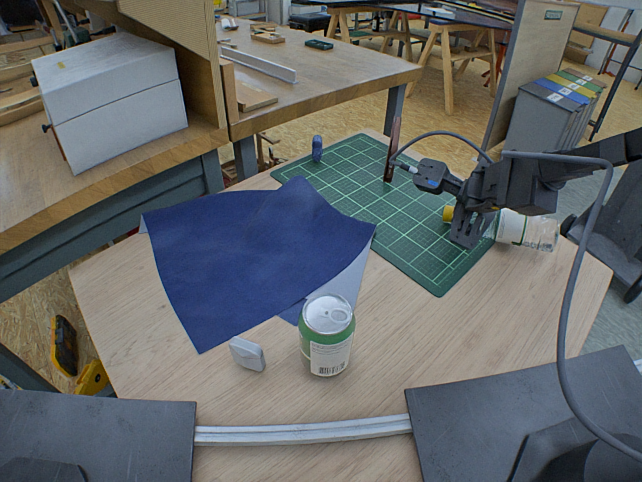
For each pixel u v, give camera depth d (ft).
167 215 2.129
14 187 1.794
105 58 1.849
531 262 1.990
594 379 1.344
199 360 1.513
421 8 8.580
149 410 1.245
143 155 1.999
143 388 1.393
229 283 1.795
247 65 3.257
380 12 19.023
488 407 1.293
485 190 1.428
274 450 1.253
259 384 1.450
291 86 2.862
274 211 2.032
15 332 4.031
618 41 6.991
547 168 1.053
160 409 1.254
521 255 2.030
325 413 1.370
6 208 1.644
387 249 2.026
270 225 2.022
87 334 4.154
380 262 1.966
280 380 1.468
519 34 5.495
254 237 2.006
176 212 2.146
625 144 0.738
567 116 5.533
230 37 4.265
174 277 1.839
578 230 5.299
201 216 2.152
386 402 1.406
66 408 1.197
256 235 2.009
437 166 1.722
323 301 1.323
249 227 2.068
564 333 0.693
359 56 3.588
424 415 1.281
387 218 2.217
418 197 2.382
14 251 1.673
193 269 1.880
